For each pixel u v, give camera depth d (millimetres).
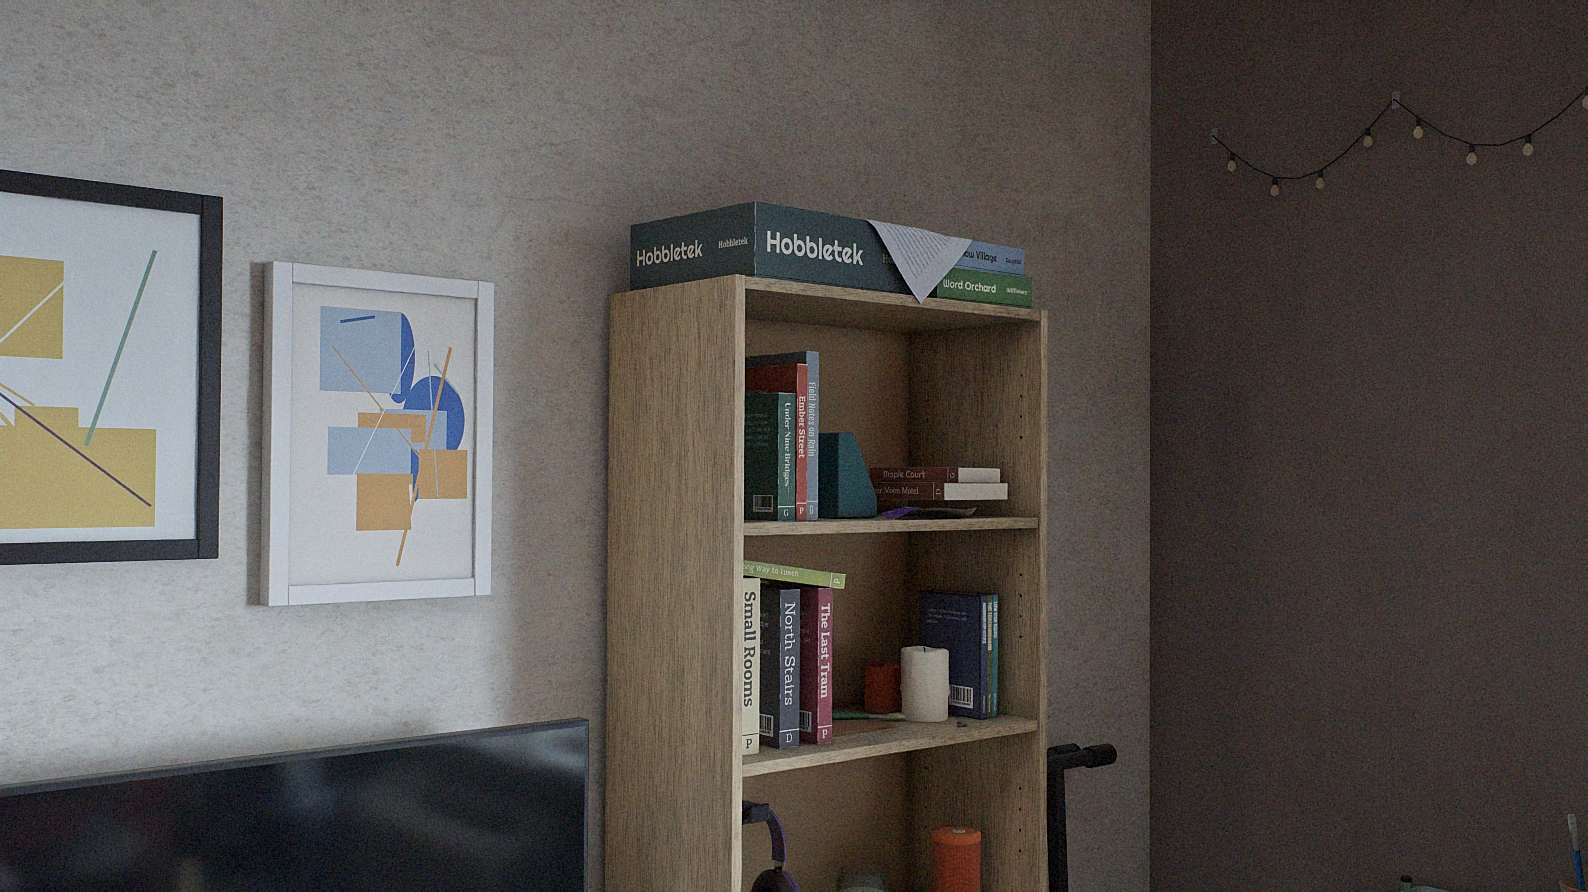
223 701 1813
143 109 1761
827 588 2089
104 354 1708
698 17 2283
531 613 2086
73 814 1507
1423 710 2556
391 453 1930
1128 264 2956
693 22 2277
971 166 2669
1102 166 2907
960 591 2381
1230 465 2852
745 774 1932
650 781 2053
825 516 2176
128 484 1723
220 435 1814
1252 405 2818
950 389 2454
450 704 2006
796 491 2058
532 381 2091
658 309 2057
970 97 2669
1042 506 2306
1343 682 2668
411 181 1977
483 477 2007
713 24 2302
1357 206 2663
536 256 2097
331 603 1901
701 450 1976
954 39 2644
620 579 2117
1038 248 2784
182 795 1575
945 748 2449
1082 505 2858
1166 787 2951
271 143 1858
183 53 1791
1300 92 2753
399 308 1939
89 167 1722
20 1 1678
